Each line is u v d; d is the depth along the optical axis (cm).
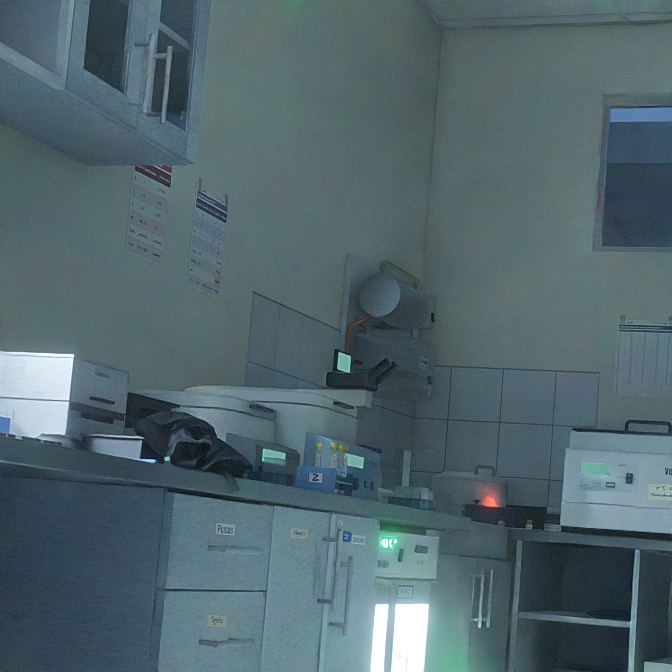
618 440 535.0
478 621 482.8
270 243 490.8
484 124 633.3
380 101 579.2
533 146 625.3
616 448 534.8
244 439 354.8
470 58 639.3
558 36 628.5
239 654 308.8
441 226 633.0
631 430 596.6
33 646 285.2
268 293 490.6
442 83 641.7
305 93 513.0
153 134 355.8
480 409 616.3
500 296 620.9
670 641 580.8
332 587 354.5
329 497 344.2
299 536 335.2
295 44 504.0
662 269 601.5
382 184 584.2
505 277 621.3
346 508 354.1
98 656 280.8
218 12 451.4
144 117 351.6
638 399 597.4
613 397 600.6
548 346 611.7
